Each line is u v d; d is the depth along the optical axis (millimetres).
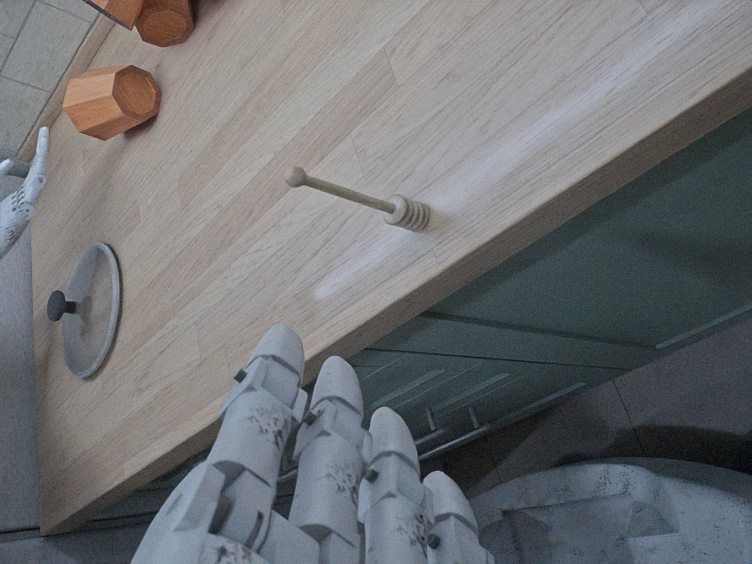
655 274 676
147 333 671
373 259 447
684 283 734
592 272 618
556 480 946
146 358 665
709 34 305
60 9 833
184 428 592
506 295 611
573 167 347
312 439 141
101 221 802
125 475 663
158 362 645
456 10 424
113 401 706
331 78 509
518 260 543
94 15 854
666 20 321
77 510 735
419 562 127
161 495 959
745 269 751
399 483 148
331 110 503
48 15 835
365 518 142
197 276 614
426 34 441
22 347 921
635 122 325
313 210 502
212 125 635
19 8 815
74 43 884
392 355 656
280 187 538
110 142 818
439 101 423
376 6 483
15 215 706
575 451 1272
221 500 100
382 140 457
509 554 979
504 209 375
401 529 132
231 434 118
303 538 103
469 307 613
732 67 295
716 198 538
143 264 700
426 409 911
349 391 164
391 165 447
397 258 430
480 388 899
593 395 1262
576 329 785
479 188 390
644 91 324
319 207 497
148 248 697
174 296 641
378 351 633
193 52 688
